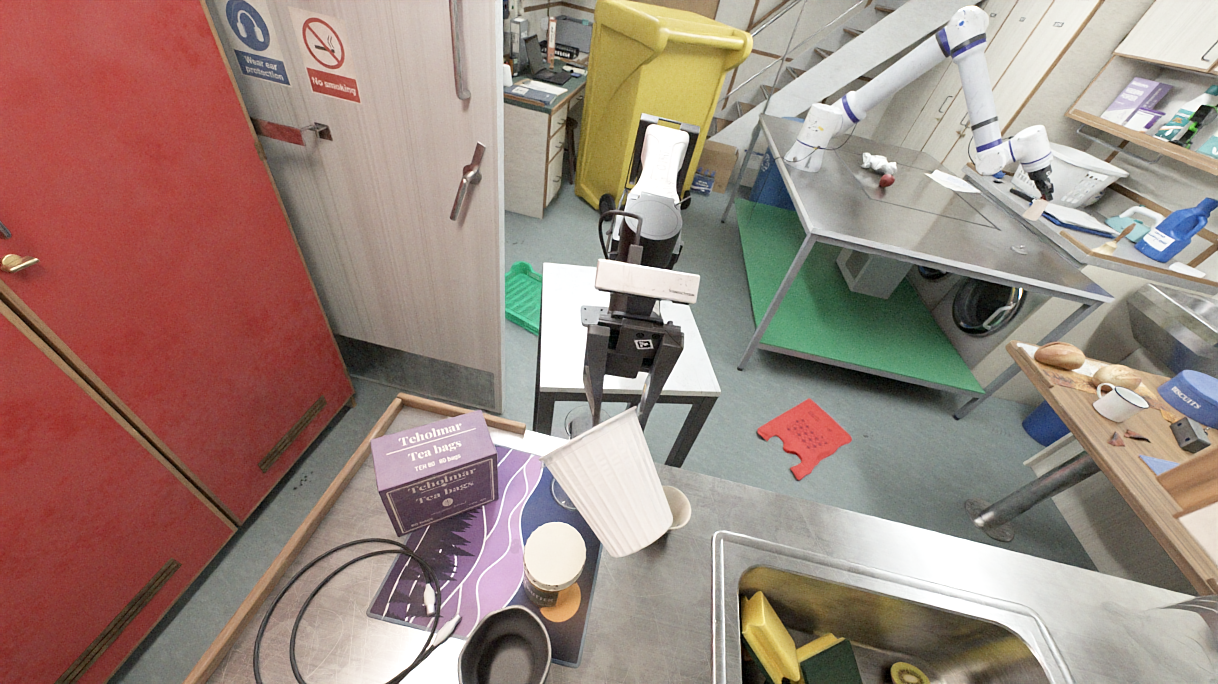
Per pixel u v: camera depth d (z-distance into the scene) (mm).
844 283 2761
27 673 822
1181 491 203
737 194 4210
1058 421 2203
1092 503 1866
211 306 1004
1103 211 2523
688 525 642
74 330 764
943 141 3286
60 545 824
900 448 2094
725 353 2384
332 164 1163
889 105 4362
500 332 1485
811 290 2616
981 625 627
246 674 438
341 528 553
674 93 2825
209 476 1111
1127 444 1250
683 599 566
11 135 635
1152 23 2201
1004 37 2912
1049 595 666
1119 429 1296
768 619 624
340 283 1456
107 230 776
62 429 782
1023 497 1717
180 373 971
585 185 3421
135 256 829
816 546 655
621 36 2594
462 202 1174
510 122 2710
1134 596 692
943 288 2864
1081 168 2305
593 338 385
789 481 1833
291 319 1254
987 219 2201
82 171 723
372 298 1479
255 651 449
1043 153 1804
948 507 1886
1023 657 608
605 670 495
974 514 1873
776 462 1895
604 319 396
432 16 897
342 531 551
